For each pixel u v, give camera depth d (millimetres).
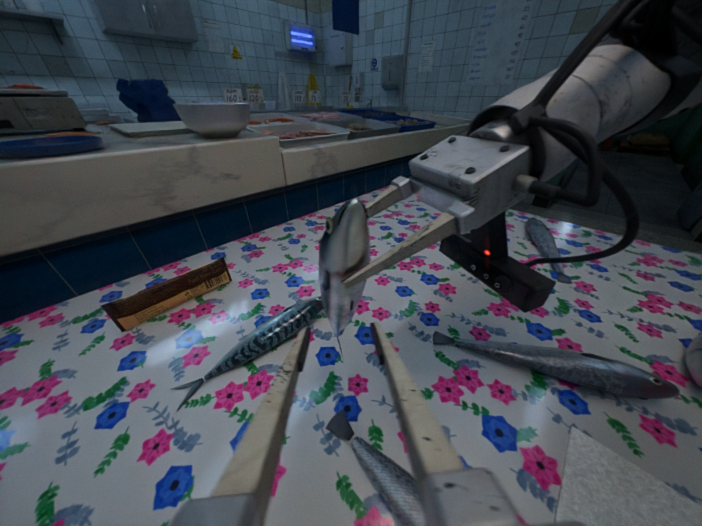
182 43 2765
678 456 265
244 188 747
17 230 468
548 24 2180
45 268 533
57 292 561
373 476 242
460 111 2935
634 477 248
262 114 1326
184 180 629
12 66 2086
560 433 283
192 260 584
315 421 293
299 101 1482
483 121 208
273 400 78
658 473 253
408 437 68
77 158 487
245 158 715
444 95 2984
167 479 248
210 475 251
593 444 272
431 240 160
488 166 155
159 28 2441
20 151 457
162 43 2655
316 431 284
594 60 170
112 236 592
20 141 533
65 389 325
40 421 293
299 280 520
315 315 408
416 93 3201
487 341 374
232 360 343
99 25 2320
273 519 225
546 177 178
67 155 493
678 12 158
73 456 264
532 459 262
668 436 280
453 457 57
